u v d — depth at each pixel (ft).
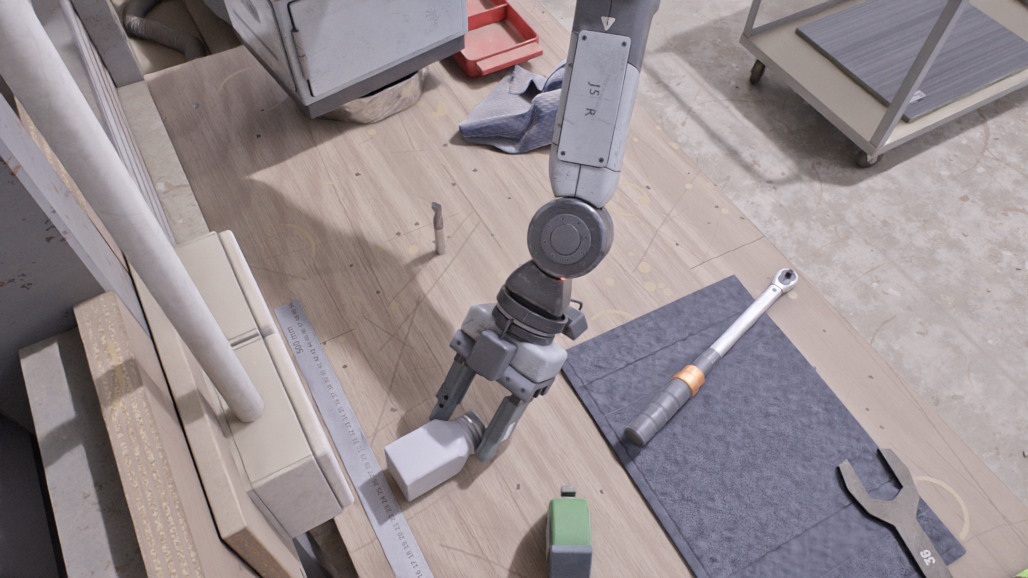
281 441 1.259
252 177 3.124
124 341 1.074
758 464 2.429
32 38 0.652
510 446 2.461
